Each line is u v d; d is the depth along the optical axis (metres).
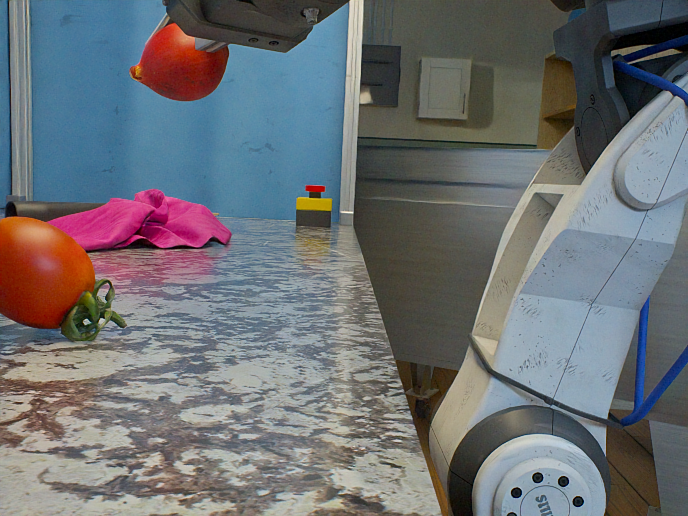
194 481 0.225
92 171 1.502
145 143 1.484
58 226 0.877
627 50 2.631
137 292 0.555
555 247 0.583
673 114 0.556
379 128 4.957
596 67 0.612
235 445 0.255
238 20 0.526
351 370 0.361
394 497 0.220
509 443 0.591
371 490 0.224
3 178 1.434
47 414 0.278
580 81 0.650
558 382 0.619
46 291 0.381
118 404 0.293
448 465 0.627
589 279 0.598
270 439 0.263
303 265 0.767
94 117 1.488
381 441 0.266
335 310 0.520
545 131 3.438
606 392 0.622
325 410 0.298
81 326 0.416
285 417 0.287
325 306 0.533
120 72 1.469
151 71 0.633
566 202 0.592
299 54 1.461
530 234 0.696
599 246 0.581
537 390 0.619
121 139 1.483
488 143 4.963
